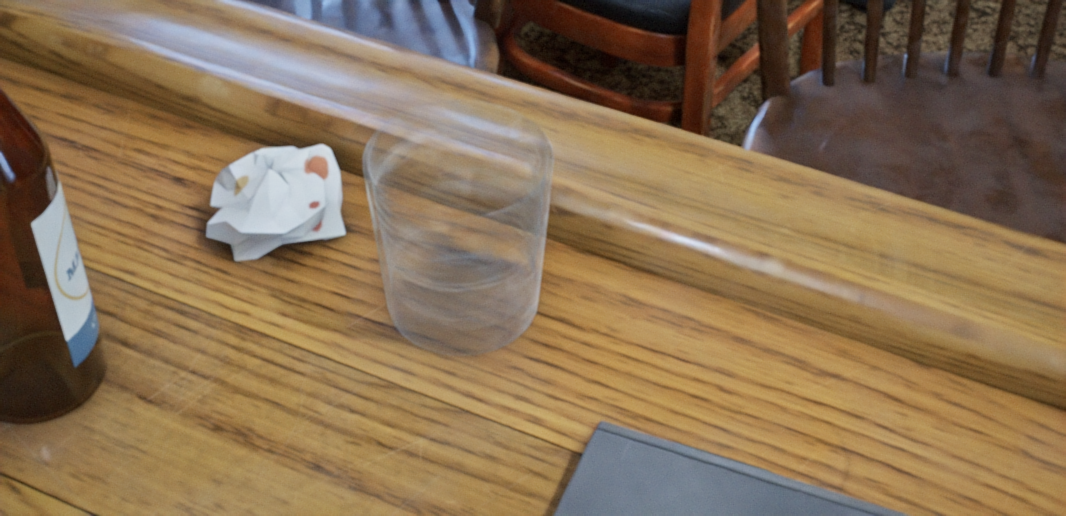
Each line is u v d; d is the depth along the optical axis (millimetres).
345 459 634
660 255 711
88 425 646
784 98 1353
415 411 654
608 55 2641
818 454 638
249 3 893
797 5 2821
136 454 635
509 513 614
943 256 737
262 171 721
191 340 684
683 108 2061
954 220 753
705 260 702
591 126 808
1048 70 1389
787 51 1333
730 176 780
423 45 1415
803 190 771
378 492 621
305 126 770
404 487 623
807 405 659
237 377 668
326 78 834
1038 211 1252
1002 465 635
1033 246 739
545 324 694
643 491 606
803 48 2382
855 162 1299
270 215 705
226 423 648
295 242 733
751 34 2750
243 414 652
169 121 802
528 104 822
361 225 743
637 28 2024
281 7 1458
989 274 727
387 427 647
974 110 1345
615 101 2105
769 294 695
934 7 2820
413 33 1430
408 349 681
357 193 760
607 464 616
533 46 2715
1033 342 653
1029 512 617
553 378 669
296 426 647
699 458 621
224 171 725
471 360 677
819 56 2375
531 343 685
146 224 742
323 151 735
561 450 639
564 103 821
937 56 1402
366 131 758
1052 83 1376
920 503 620
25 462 631
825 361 678
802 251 694
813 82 1371
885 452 640
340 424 648
